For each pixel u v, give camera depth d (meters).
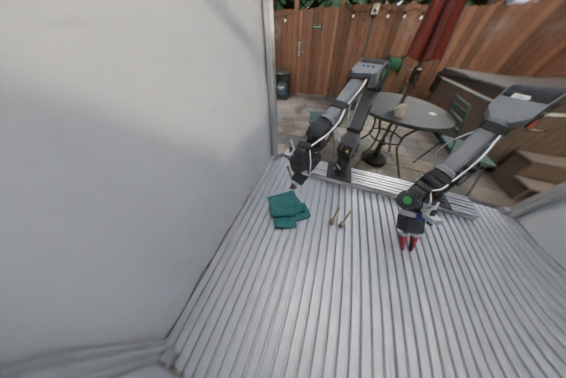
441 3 0.841
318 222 0.552
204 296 0.406
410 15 2.259
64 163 0.143
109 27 0.151
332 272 0.442
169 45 0.220
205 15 0.266
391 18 2.394
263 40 0.491
